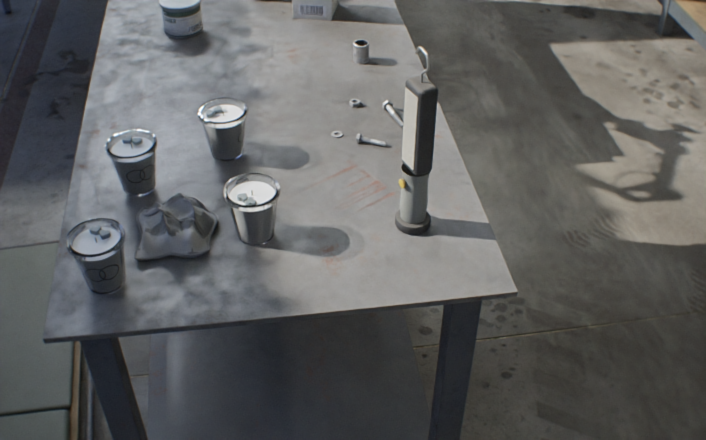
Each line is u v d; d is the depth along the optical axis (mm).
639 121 3152
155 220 1343
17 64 3502
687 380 2176
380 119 1632
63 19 3829
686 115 3191
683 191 2815
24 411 1980
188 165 1515
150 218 1352
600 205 2754
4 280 2331
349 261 1319
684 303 2400
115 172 1500
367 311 1247
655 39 3684
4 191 2811
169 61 1813
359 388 1904
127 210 1416
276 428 1817
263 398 1880
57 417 1944
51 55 3557
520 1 3958
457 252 1336
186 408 1856
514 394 2151
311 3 1938
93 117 1642
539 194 2798
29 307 2249
